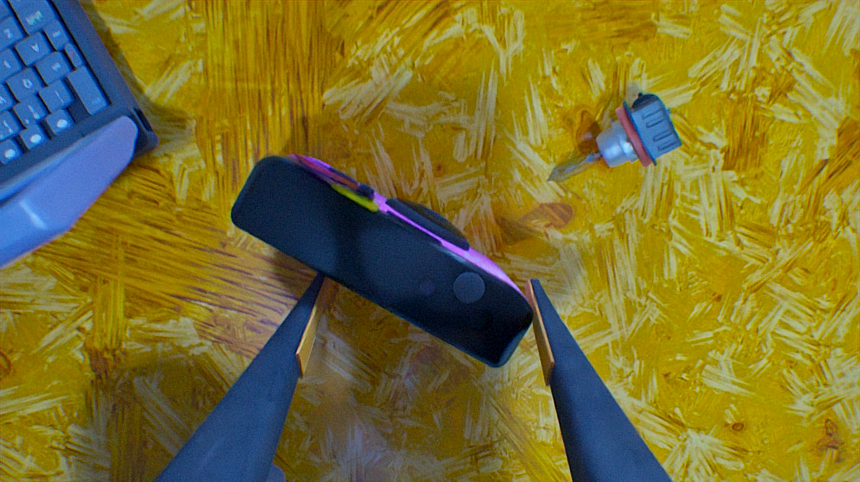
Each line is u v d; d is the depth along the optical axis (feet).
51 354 0.757
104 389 0.770
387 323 0.779
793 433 0.850
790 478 0.863
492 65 0.728
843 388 0.842
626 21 0.729
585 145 0.753
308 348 0.538
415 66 0.722
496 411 0.811
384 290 0.563
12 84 0.639
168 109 0.712
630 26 0.730
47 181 0.441
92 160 0.521
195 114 0.716
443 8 0.712
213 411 0.428
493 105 0.737
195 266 0.749
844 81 0.760
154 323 0.759
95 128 0.655
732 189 0.777
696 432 0.838
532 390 0.809
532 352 0.799
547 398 0.813
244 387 0.452
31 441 0.777
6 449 0.777
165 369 0.771
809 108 0.764
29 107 0.645
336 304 0.770
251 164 0.731
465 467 0.824
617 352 0.807
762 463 0.855
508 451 0.824
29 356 0.756
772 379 0.831
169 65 0.703
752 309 0.809
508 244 0.770
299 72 0.715
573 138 0.751
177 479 0.365
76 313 0.750
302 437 0.800
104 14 0.688
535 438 0.823
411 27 0.714
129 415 0.779
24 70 0.637
